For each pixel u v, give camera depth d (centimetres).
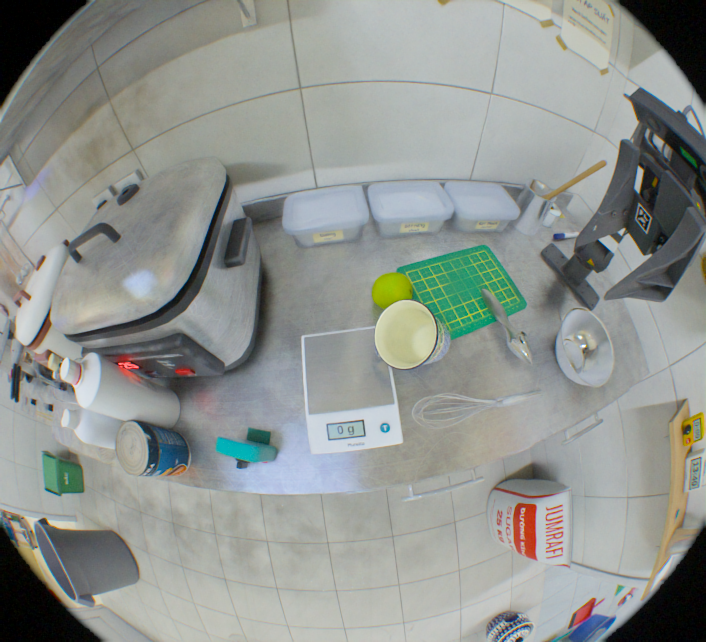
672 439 17.2
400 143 48.1
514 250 52.2
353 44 27.6
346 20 22.9
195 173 27.4
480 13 18.3
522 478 93.6
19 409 52.0
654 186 8.6
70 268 21.3
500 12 16.6
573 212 63.5
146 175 41.3
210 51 22.9
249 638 47.9
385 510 94.5
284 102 36.8
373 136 46.3
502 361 40.3
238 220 35.0
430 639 48.9
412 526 89.5
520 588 58.3
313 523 92.3
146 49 15.9
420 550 82.6
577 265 42.8
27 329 20.8
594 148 40.9
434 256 51.7
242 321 36.8
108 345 25.4
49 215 33.1
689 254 5.7
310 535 89.1
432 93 37.1
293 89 34.8
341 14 21.7
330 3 19.3
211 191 28.1
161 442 28.7
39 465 53.3
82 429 19.6
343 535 89.1
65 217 37.7
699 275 16.2
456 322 44.1
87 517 69.8
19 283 34.1
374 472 33.5
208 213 27.3
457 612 58.4
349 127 43.9
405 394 39.0
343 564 81.1
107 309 19.3
